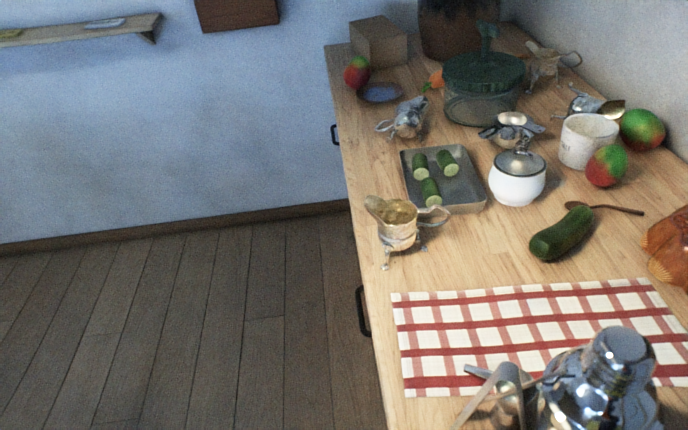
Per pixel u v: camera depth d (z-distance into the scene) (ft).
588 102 3.176
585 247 2.433
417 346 2.054
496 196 2.803
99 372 5.339
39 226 6.881
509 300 2.200
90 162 6.297
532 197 2.652
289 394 4.899
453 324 2.130
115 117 5.930
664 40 2.985
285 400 4.851
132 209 6.842
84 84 5.632
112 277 6.542
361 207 2.875
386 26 4.560
